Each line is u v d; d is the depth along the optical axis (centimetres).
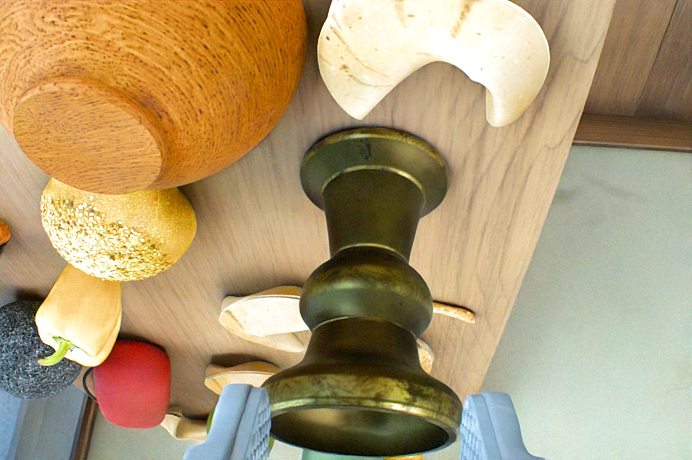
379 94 19.3
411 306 21.2
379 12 16.9
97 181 18.7
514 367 72.5
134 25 15.1
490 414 14.2
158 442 69.5
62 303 30.4
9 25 15.1
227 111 17.9
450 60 17.2
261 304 33.0
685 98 87.2
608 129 90.6
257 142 20.9
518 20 16.7
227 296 36.9
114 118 16.2
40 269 36.3
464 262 31.6
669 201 84.1
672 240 80.6
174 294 37.4
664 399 68.6
